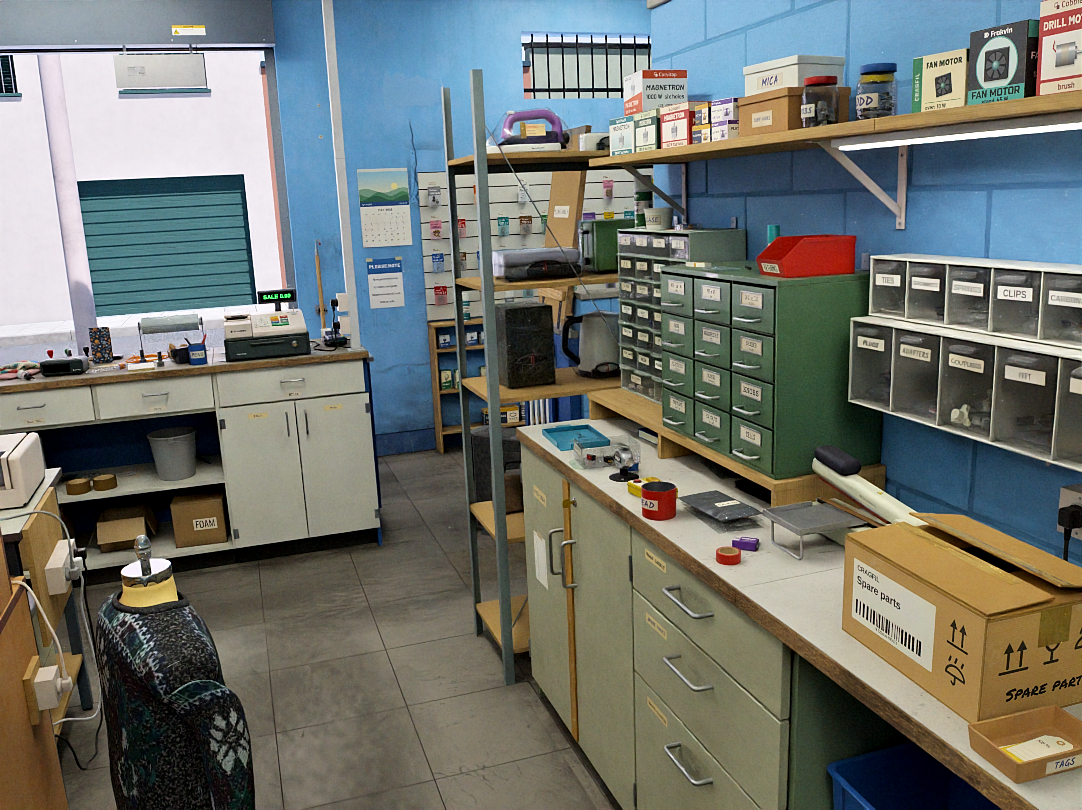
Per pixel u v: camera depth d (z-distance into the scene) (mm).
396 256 5532
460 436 5889
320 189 5313
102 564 3834
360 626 3408
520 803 2357
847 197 1905
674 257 2362
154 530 4048
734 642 1571
